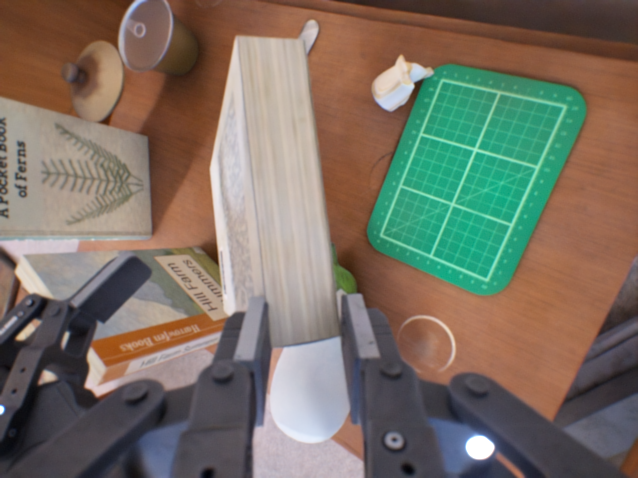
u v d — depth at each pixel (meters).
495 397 0.088
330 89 0.413
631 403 0.652
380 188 0.387
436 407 0.092
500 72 0.339
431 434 0.072
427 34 0.368
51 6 0.530
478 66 0.347
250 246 0.150
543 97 0.322
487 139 0.340
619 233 0.300
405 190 0.372
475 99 0.345
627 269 0.298
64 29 0.552
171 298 0.374
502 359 0.336
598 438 0.671
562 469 0.071
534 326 0.325
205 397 0.089
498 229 0.335
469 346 0.348
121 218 0.492
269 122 0.138
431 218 0.361
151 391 0.091
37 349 0.185
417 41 0.372
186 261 0.447
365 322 0.118
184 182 0.506
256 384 0.105
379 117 0.388
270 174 0.136
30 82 0.542
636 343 0.729
